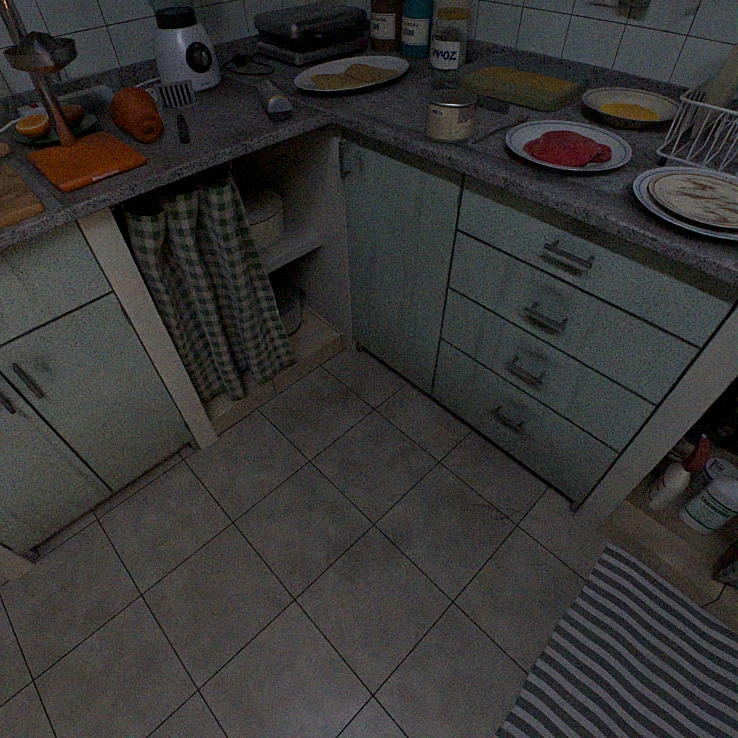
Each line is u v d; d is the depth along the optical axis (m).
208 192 1.042
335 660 1.098
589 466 1.155
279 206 1.420
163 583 1.225
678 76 1.061
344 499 1.383
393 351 1.562
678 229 0.724
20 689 1.059
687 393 0.850
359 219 1.304
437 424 1.560
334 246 1.477
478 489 1.395
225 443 1.525
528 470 1.435
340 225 1.389
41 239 0.835
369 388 1.672
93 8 1.147
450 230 1.072
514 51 1.290
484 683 1.059
